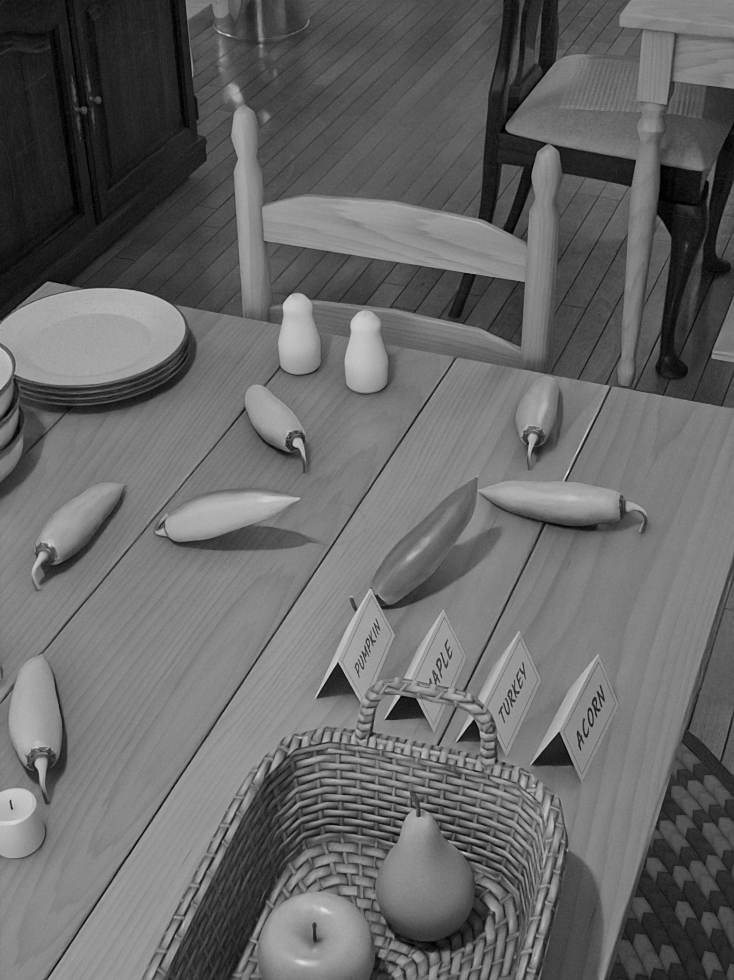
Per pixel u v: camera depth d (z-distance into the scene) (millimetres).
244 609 1253
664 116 2776
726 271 3290
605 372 2961
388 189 3678
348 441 1455
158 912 1000
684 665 1187
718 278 3273
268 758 994
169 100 3518
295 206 1592
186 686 1178
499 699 1113
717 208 3201
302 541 1327
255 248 1630
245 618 1243
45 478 1413
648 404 1500
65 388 1487
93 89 3188
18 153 2975
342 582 1279
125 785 1093
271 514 1270
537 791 967
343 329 1661
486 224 1524
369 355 1498
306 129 3997
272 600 1261
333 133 3971
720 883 1924
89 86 3165
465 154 3844
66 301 1623
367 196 3647
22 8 2884
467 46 4499
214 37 4603
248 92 4223
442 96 4173
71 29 3071
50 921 995
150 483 1403
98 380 1486
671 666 1187
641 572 1283
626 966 1824
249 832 975
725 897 1906
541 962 865
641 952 1840
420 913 942
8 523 1356
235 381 1549
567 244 3419
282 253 3407
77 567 1302
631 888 1010
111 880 1025
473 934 974
